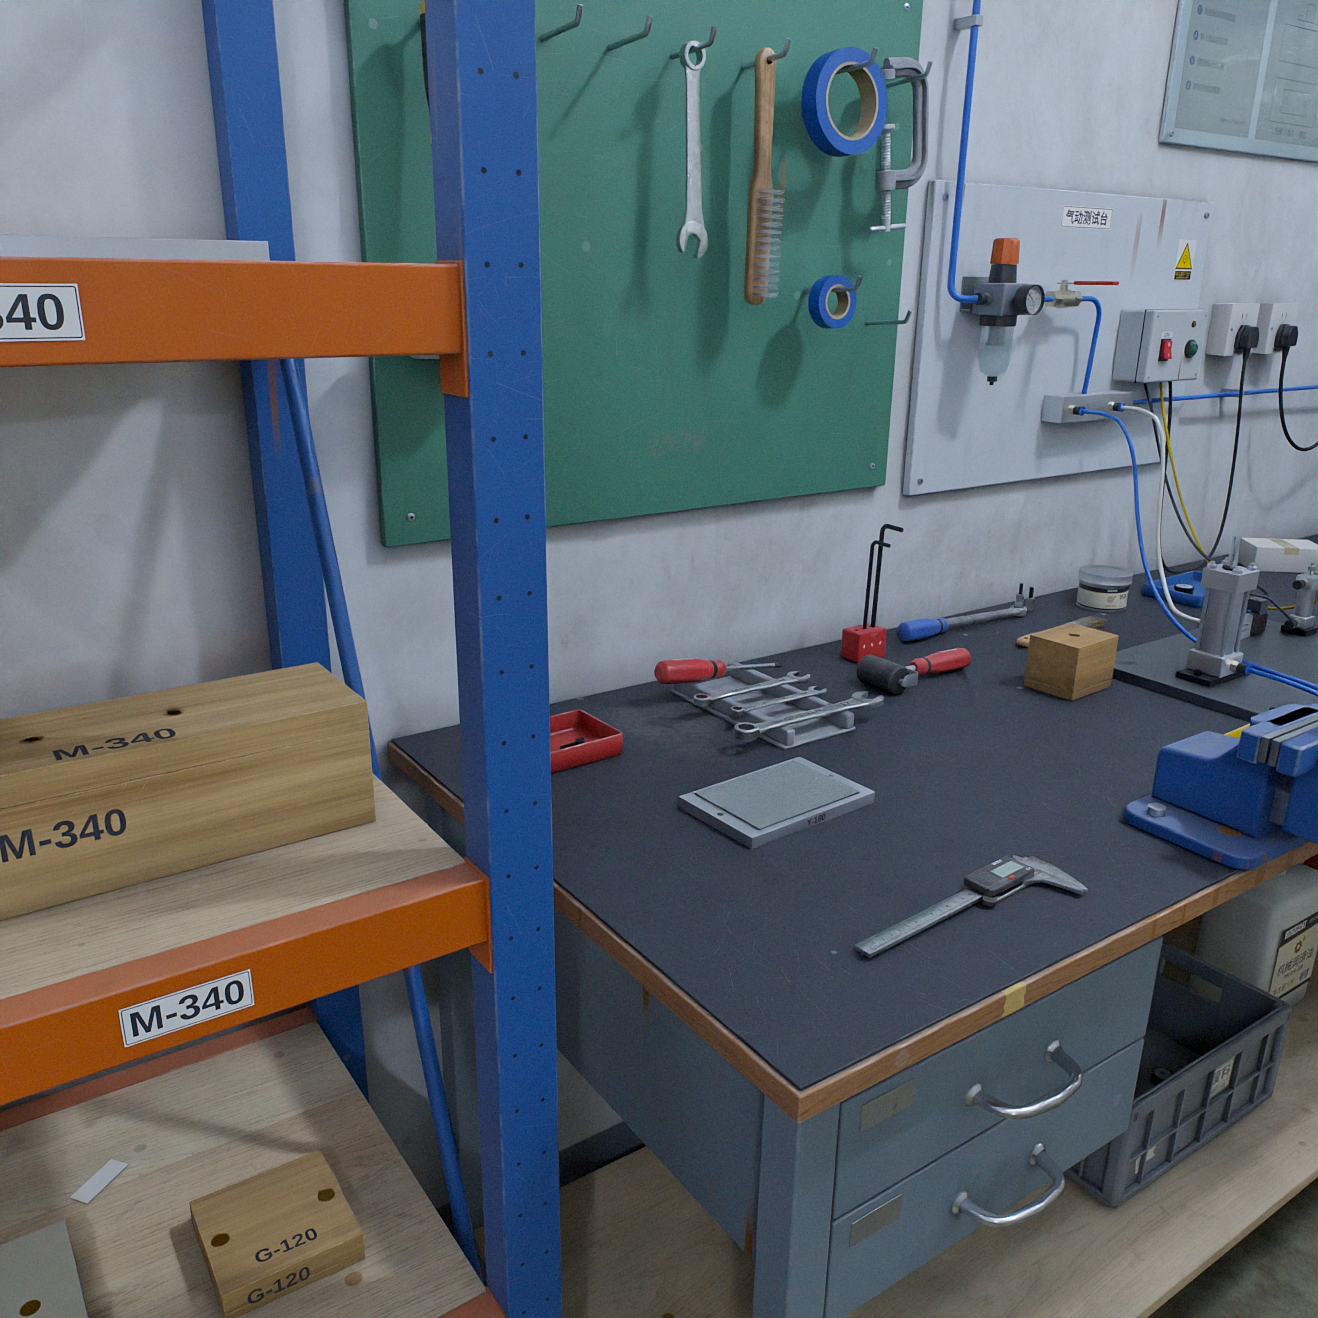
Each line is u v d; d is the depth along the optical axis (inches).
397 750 48.97
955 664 58.67
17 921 28.36
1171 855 40.47
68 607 41.20
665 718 52.49
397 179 42.99
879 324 57.57
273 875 30.67
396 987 54.01
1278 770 38.02
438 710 51.12
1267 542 81.54
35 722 30.65
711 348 53.34
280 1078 46.21
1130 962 39.39
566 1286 53.99
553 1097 34.03
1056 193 63.86
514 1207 34.38
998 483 68.03
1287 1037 72.47
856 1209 33.89
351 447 45.50
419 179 43.46
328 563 39.94
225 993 27.13
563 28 43.11
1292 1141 63.68
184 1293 36.43
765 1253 33.36
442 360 26.99
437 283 25.28
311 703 32.24
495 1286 36.07
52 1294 34.81
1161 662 59.32
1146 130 67.55
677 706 53.97
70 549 40.70
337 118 41.77
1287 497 89.19
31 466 39.27
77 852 28.96
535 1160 34.33
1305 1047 71.54
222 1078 46.17
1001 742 50.21
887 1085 32.92
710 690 53.62
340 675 47.96
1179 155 69.95
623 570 54.78
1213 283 75.68
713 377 53.86
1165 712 53.95
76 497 40.34
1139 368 69.64
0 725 30.42
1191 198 71.81
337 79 41.40
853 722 51.16
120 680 42.93
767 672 58.78
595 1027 44.16
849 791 43.91
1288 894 71.49
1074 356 68.72
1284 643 62.71
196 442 42.12
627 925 35.70
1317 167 78.84
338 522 46.06
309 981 28.38
